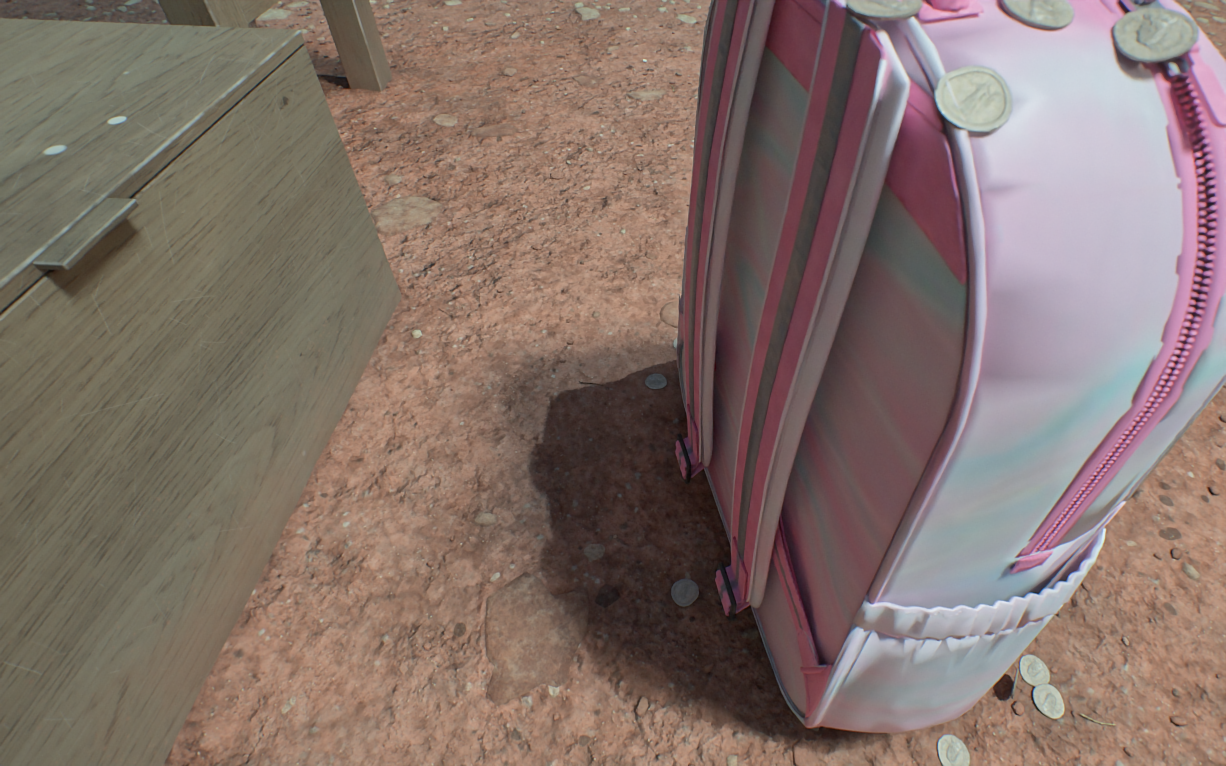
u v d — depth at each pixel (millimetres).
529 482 583
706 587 517
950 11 194
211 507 455
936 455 218
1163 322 200
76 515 352
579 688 465
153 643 409
